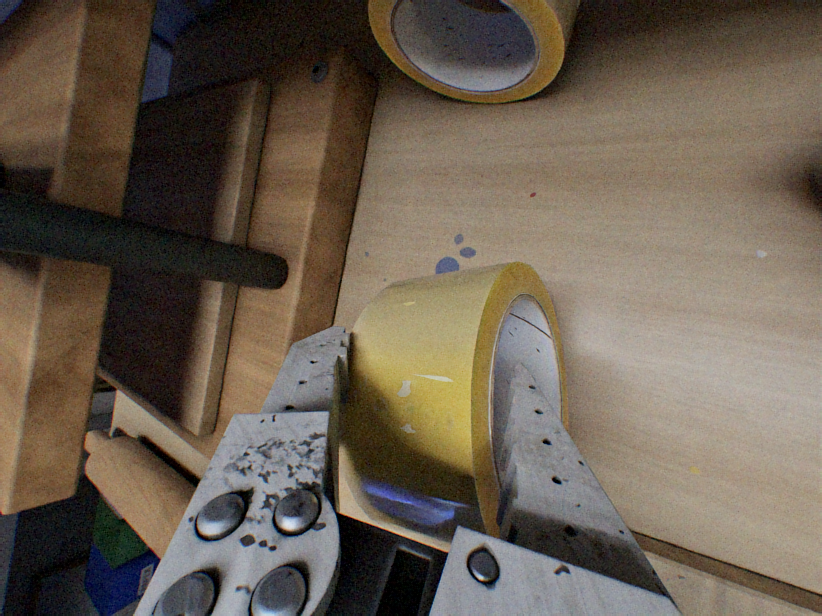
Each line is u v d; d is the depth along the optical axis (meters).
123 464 0.386
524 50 0.204
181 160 0.330
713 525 0.162
